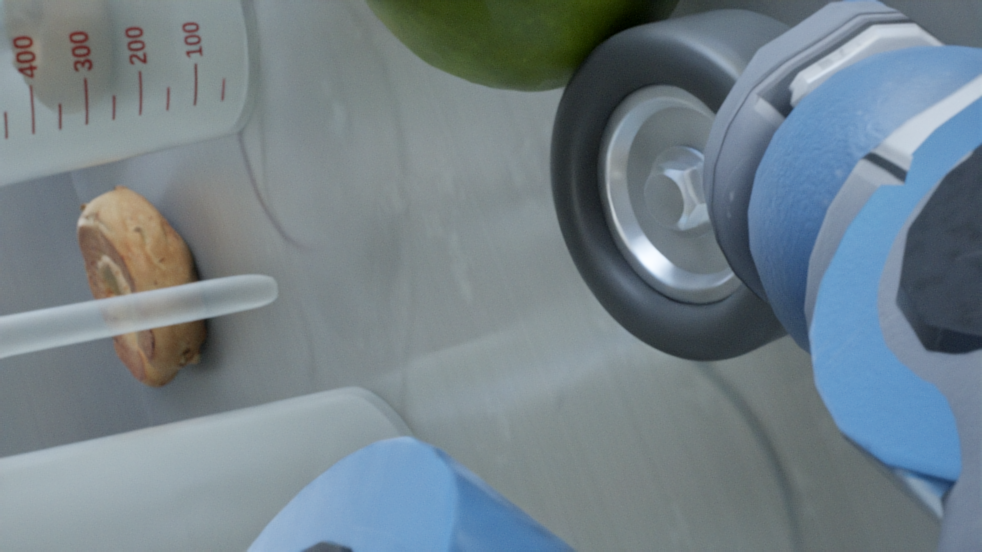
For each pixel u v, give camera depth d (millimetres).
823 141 76
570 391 318
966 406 51
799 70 85
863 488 241
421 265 370
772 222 79
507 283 332
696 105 200
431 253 363
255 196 466
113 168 609
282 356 476
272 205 454
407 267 377
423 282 371
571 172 223
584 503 323
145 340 531
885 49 84
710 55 190
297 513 63
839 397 58
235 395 530
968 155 62
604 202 224
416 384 388
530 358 331
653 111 212
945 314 54
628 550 311
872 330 59
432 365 377
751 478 267
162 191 555
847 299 62
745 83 89
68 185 674
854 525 245
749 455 266
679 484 289
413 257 373
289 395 479
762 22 201
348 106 388
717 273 211
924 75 75
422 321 377
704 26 197
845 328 61
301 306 451
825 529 252
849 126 75
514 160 318
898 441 53
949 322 53
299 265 445
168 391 610
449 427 376
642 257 221
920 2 208
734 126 87
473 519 52
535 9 204
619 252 225
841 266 64
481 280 343
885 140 69
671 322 212
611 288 222
